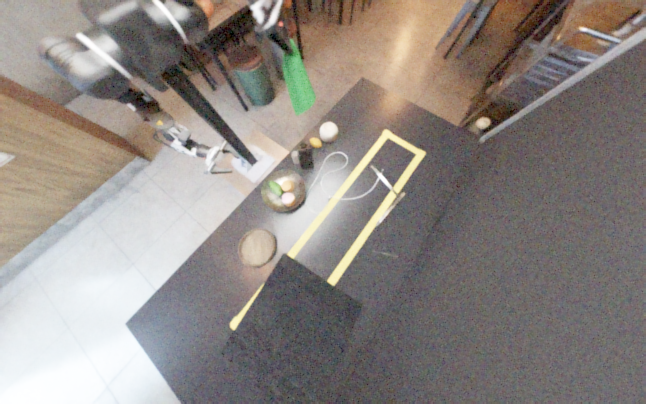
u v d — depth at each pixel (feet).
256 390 1.838
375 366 1.605
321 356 1.911
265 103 6.024
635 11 3.092
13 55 5.080
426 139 2.826
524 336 0.850
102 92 1.316
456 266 1.537
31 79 5.515
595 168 1.066
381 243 2.305
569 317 0.763
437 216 2.408
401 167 2.669
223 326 2.034
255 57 4.784
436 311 1.408
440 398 0.989
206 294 2.148
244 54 4.823
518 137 1.997
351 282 2.159
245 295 2.136
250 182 3.449
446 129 2.883
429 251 2.067
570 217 1.011
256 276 2.204
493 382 0.840
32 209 3.979
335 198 2.525
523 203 1.355
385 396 1.308
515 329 0.898
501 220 1.434
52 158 3.784
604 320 0.679
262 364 1.898
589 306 0.734
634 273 0.689
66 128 3.703
